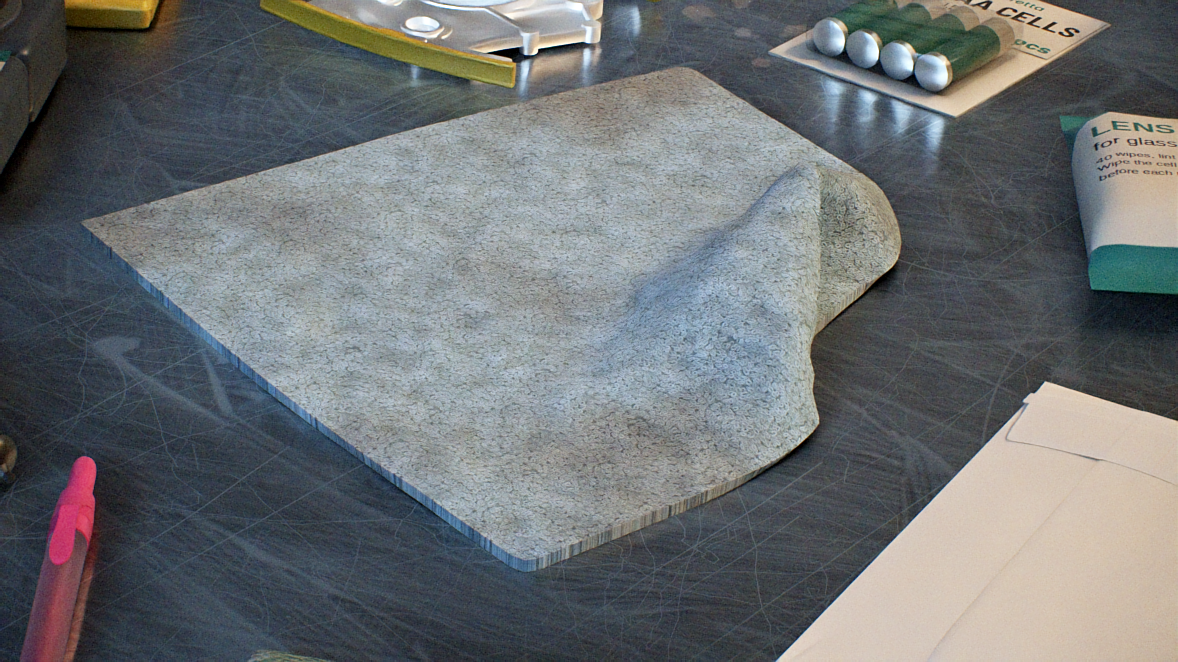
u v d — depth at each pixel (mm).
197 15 1181
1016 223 1059
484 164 1069
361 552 863
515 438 911
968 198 1074
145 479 890
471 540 871
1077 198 1058
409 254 1010
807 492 901
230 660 815
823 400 948
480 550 867
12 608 830
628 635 833
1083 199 1040
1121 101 1151
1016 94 1152
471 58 1131
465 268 1003
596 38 1170
